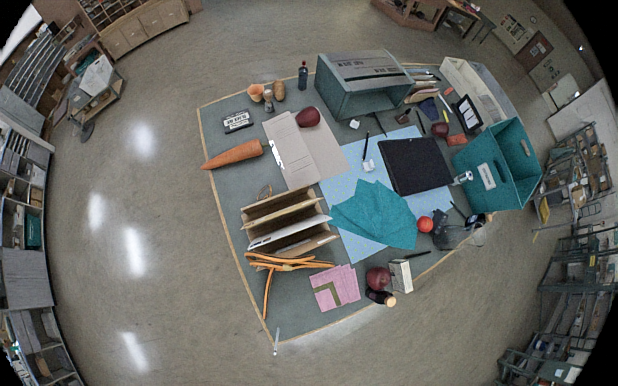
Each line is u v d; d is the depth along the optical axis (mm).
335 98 662
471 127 787
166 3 1558
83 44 1157
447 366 1148
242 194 668
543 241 1494
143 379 1000
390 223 643
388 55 647
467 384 1042
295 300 595
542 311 1191
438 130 718
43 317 751
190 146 1565
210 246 1385
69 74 1848
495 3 2406
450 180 688
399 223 653
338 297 597
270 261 487
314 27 2059
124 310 1182
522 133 520
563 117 1623
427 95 765
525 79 2860
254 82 1750
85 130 1529
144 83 1767
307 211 654
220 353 1183
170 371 1080
